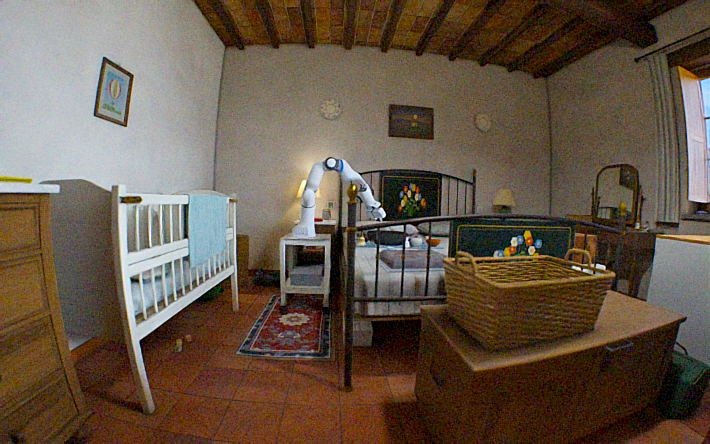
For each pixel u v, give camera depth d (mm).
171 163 2125
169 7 1688
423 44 2834
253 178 3084
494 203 3148
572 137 2905
